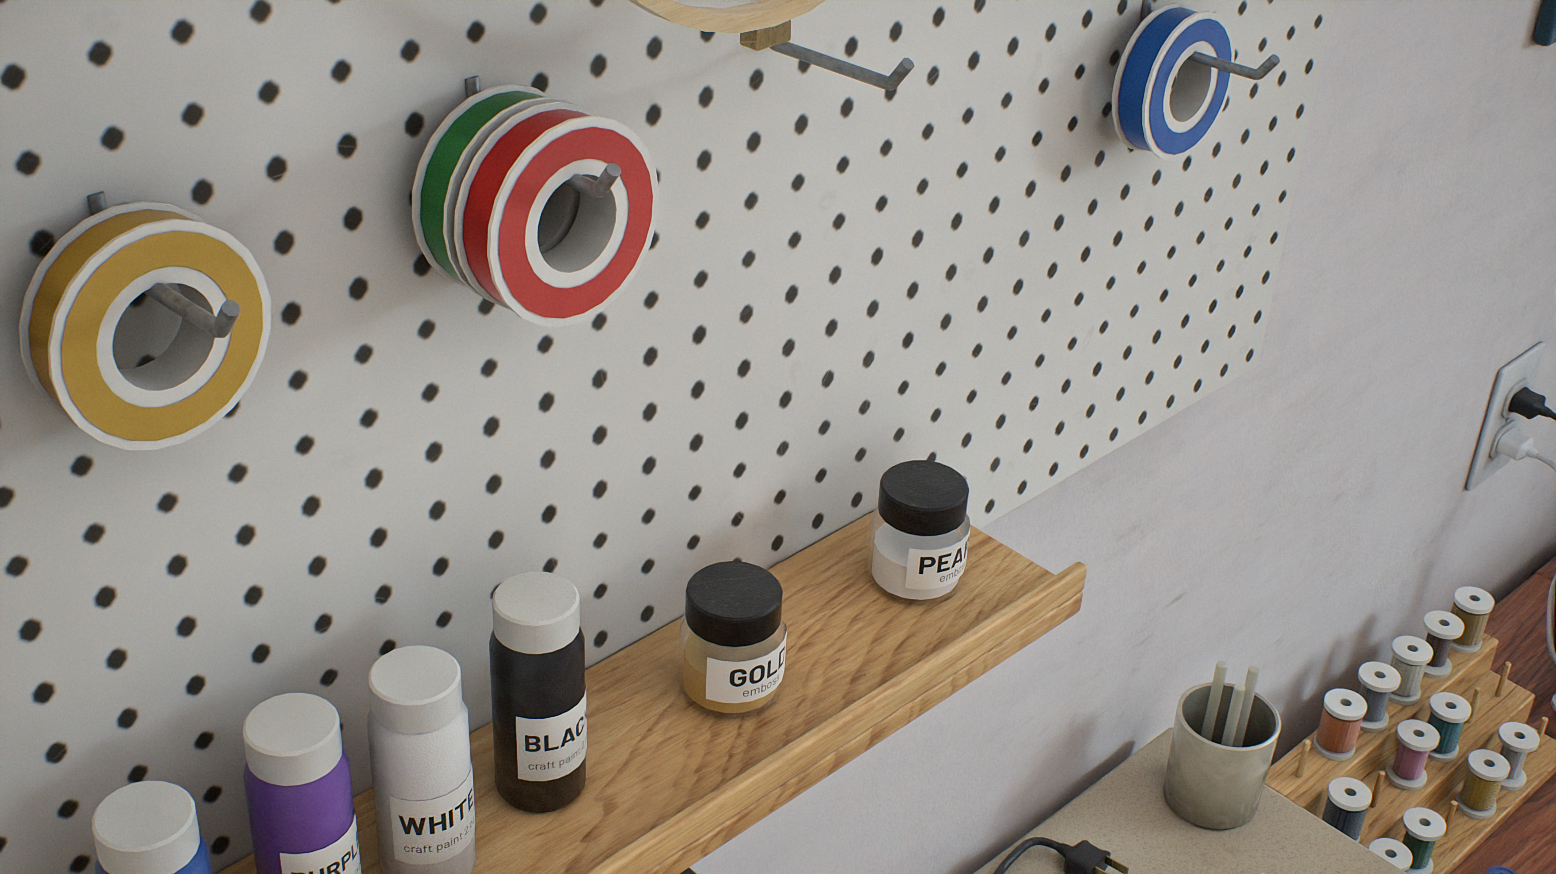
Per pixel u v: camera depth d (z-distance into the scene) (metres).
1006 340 0.924
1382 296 1.304
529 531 0.743
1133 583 1.222
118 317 0.537
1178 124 0.887
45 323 0.531
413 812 0.670
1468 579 1.692
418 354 0.664
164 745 0.658
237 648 0.663
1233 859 1.218
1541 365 1.589
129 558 0.614
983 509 0.976
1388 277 1.297
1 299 0.544
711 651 0.783
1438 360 1.424
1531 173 1.397
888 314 0.847
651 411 0.763
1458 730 1.464
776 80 0.732
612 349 0.732
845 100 0.765
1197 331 1.056
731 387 0.792
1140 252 0.977
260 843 0.648
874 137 0.788
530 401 0.713
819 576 0.860
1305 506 1.364
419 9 0.603
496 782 0.737
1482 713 1.525
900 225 0.826
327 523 0.668
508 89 0.625
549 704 0.702
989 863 1.207
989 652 0.823
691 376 0.771
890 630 0.831
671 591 0.822
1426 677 1.511
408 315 0.653
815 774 0.764
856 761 1.072
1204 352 1.073
